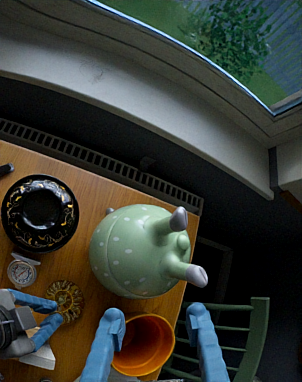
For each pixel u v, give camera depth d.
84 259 0.534
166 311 0.593
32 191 0.415
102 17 0.411
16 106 0.602
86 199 0.554
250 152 0.670
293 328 0.897
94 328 0.518
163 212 0.399
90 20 0.424
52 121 0.657
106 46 0.507
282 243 1.182
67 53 0.476
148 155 0.730
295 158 0.596
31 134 0.646
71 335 0.495
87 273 0.532
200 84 0.567
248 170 0.649
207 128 0.604
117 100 0.507
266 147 0.719
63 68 0.467
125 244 0.363
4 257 0.467
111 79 0.510
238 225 1.109
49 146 0.663
